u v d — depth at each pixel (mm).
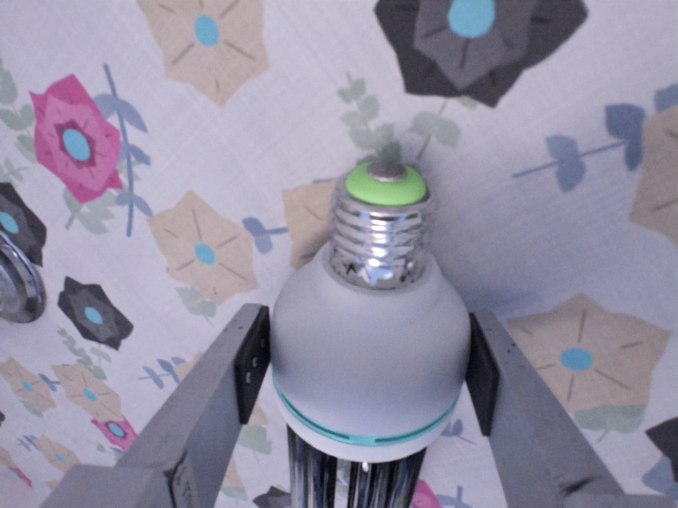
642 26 104
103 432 313
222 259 188
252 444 253
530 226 137
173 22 143
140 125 168
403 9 119
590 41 109
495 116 125
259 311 138
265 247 177
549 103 119
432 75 125
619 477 175
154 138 169
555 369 160
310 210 161
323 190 155
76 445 341
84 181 193
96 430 315
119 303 229
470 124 128
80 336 258
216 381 101
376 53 127
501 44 116
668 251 127
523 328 156
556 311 149
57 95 174
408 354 113
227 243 183
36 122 185
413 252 108
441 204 144
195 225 184
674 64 105
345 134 143
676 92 108
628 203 124
